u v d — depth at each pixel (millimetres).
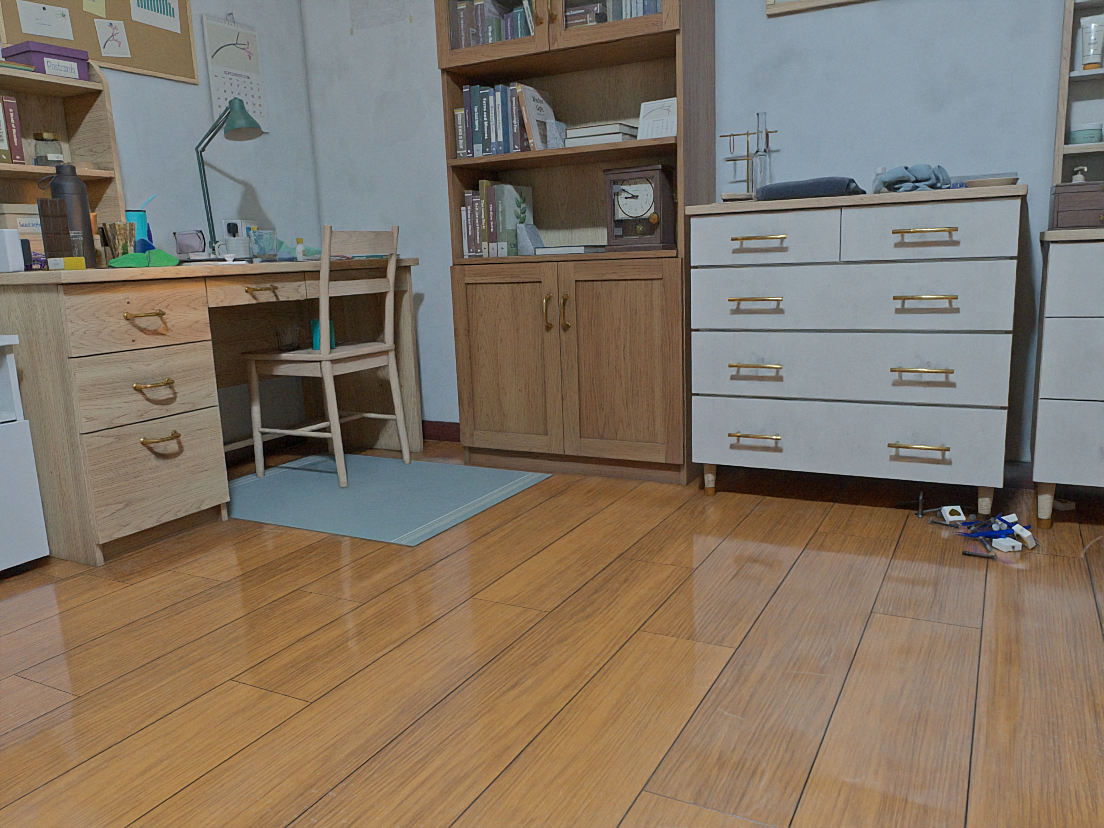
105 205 2615
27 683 1577
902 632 1641
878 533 2201
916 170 2160
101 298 2130
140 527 2263
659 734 1328
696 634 1668
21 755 1342
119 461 2198
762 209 2305
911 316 2191
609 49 2648
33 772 1295
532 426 2932
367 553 2205
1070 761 1219
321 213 3626
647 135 2638
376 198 3475
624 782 1212
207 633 1762
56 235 2110
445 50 2811
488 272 2891
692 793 1182
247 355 2922
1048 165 2368
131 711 1462
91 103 2559
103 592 2010
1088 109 2289
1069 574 1887
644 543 2196
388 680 1534
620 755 1277
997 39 2370
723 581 1926
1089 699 1379
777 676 1493
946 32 2424
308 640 1710
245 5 3228
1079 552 2014
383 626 1761
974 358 2140
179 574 2108
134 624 1821
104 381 2149
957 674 1475
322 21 3439
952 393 2179
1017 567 1939
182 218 3036
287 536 2369
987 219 2071
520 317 2874
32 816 1190
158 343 2280
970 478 2197
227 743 1352
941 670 1490
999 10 2355
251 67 3252
